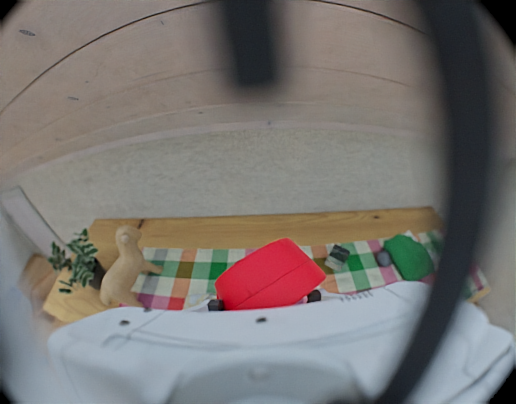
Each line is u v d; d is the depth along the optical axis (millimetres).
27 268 957
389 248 457
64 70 127
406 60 148
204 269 495
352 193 593
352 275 444
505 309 320
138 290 439
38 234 837
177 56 175
